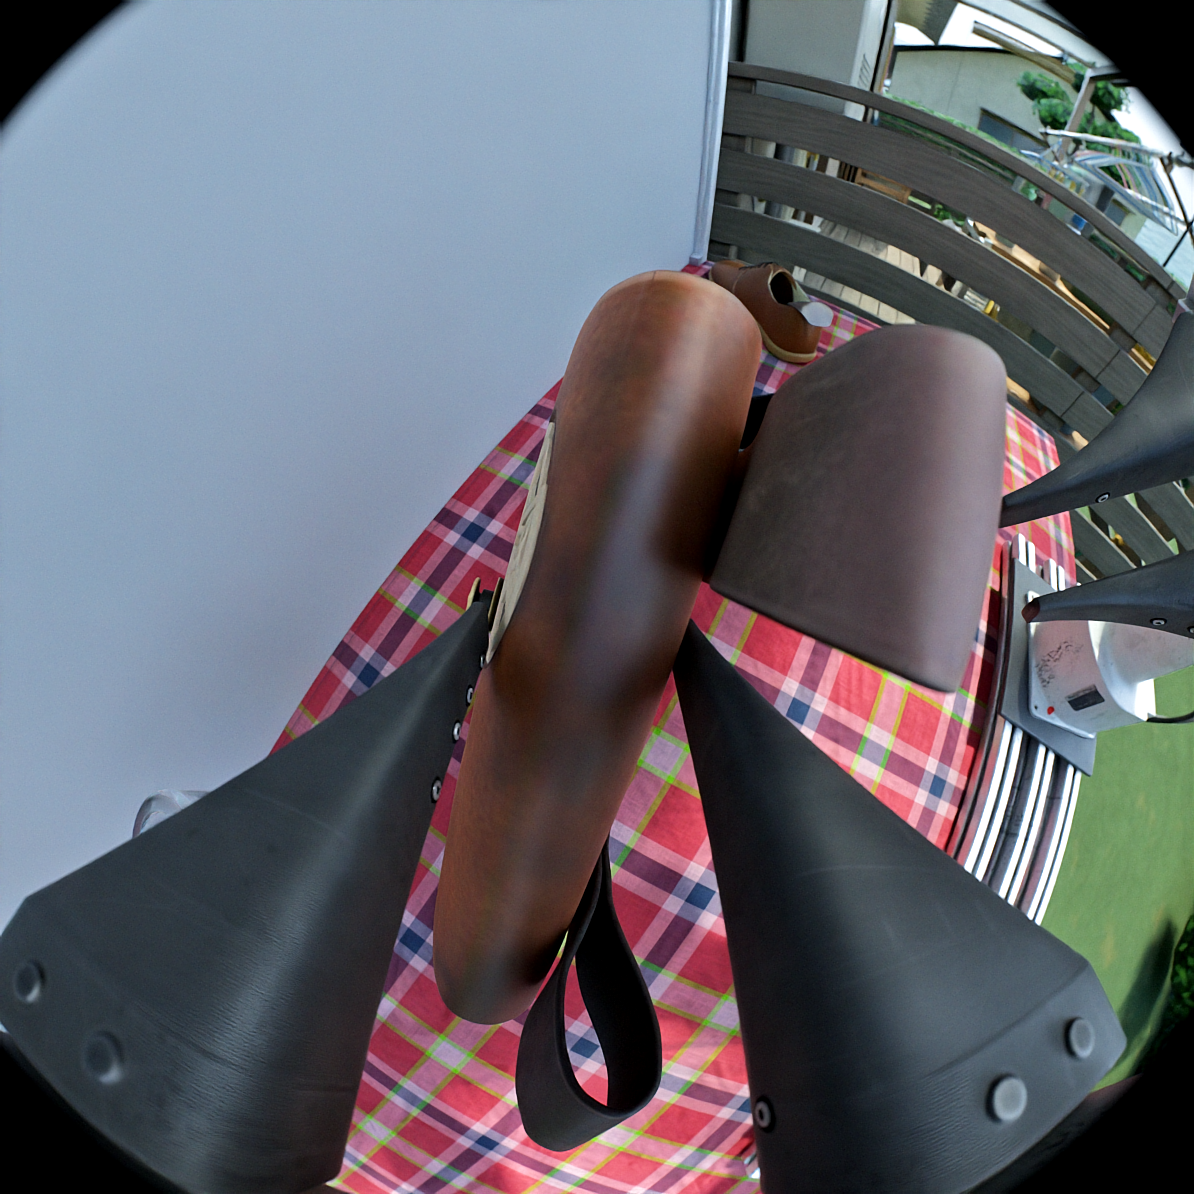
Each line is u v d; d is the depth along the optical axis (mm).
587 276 379
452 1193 105
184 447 148
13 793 75
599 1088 174
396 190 165
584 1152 139
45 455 79
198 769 223
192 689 204
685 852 257
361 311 203
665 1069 179
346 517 284
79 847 118
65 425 84
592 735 73
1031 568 287
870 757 269
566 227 305
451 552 366
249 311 143
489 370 341
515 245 273
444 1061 185
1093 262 236
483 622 91
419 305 238
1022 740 244
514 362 365
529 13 113
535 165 229
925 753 263
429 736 57
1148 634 127
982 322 505
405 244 197
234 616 223
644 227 407
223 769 249
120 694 151
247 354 156
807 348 417
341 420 237
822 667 303
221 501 184
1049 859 174
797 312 385
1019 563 284
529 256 294
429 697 60
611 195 322
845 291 1751
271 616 254
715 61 257
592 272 382
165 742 190
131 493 129
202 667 208
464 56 119
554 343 402
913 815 244
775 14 254
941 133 271
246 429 178
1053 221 247
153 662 170
